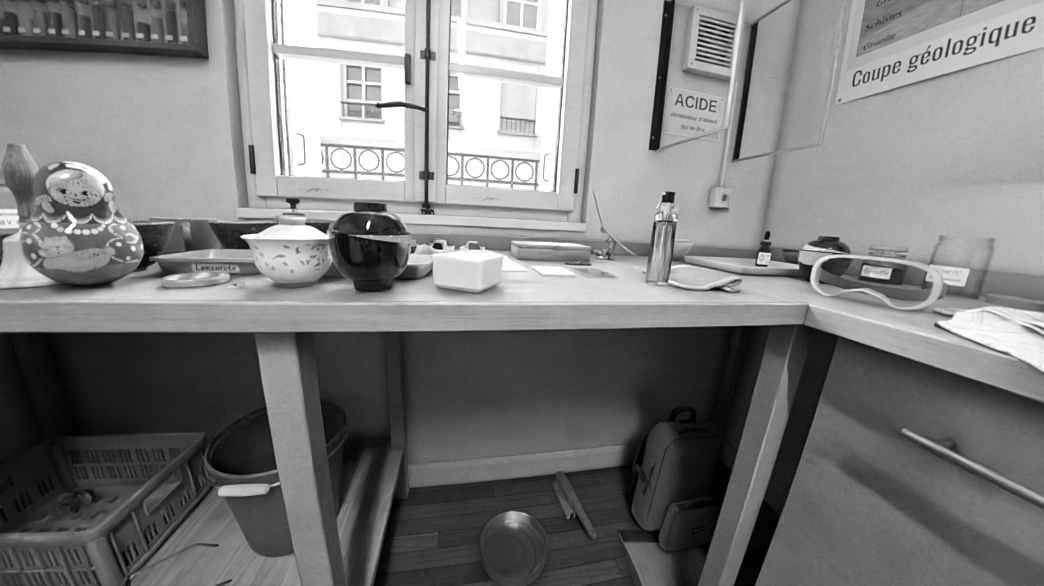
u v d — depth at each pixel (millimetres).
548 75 940
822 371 943
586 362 1141
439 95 880
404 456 1022
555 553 903
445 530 956
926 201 707
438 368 1040
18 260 296
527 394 1125
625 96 956
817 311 417
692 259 861
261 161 832
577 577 837
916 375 340
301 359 350
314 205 902
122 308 274
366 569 638
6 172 287
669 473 901
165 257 389
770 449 523
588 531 908
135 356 854
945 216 674
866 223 832
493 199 974
